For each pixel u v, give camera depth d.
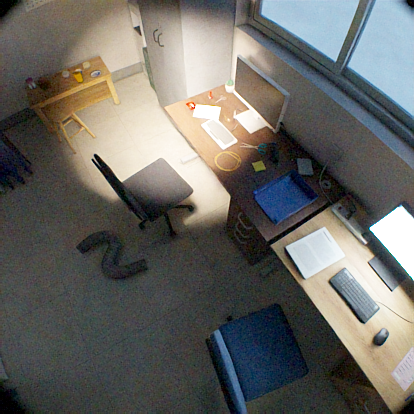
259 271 2.076
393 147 1.231
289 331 1.475
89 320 1.909
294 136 1.881
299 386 1.690
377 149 1.304
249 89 1.765
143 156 2.706
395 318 1.252
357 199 1.615
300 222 1.688
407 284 1.340
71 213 2.370
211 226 2.309
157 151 2.740
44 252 2.176
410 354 1.153
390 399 1.049
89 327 1.883
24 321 1.880
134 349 1.815
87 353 1.789
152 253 2.184
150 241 2.237
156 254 2.179
